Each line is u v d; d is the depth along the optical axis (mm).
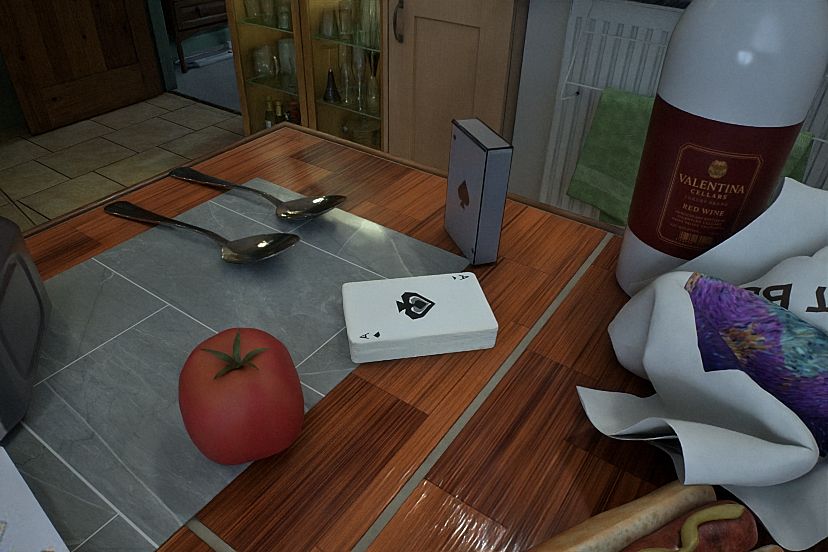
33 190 2360
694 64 301
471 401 320
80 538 248
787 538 248
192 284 397
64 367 330
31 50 2657
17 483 248
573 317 380
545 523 261
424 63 1709
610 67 1372
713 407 263
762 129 300
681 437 225
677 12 1233
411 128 1843
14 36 2570
